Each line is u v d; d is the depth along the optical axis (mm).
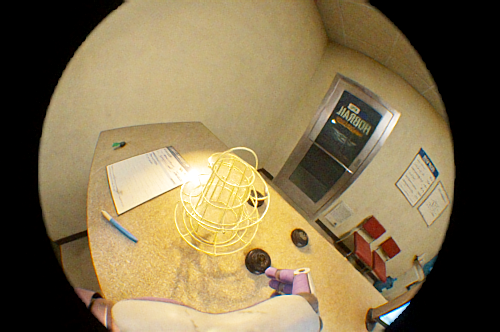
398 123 755
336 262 342
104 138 349
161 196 321
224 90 795
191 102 697
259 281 243
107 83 263
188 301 156
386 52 408
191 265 222
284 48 778
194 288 184
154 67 393
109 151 324
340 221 1539
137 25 169
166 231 256
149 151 427
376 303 167
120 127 453
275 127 1676
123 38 173
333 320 152
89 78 169
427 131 432
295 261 315
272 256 311
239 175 542
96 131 343
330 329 127
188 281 191
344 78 1072
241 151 1506
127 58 261
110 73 245
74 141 244
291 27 611
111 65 223
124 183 280
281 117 1600
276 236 371
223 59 606
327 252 372
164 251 218
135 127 506
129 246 180
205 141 654
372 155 1112
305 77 1290
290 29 627
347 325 124
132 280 131
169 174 391
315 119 1537
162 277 172
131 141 422
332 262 339
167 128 615
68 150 223
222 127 1043
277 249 334
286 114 1635
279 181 2205
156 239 229
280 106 1404
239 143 1371
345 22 449
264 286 234
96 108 284
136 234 210
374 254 1020
